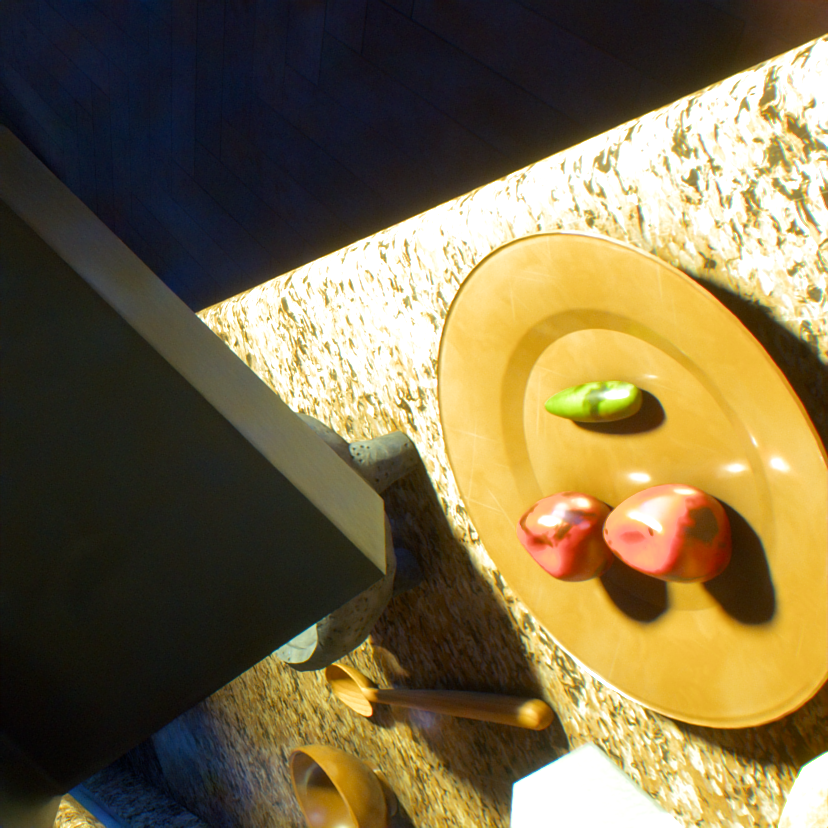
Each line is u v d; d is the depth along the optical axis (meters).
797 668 0.546
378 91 2.259
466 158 2.088
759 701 0.574
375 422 0.865
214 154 2.976
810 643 0.535
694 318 0.536
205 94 2.913
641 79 1.681
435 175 2.184
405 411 0.823
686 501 0.565
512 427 0.701
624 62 1.698
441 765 0.950
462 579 0.827
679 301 0.539
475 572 0.809
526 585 0.723
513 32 1.881
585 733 0.753
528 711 0.776
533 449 0.694
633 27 1.663
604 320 0.602
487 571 0.795
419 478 0.835
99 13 3.339
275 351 0.977
